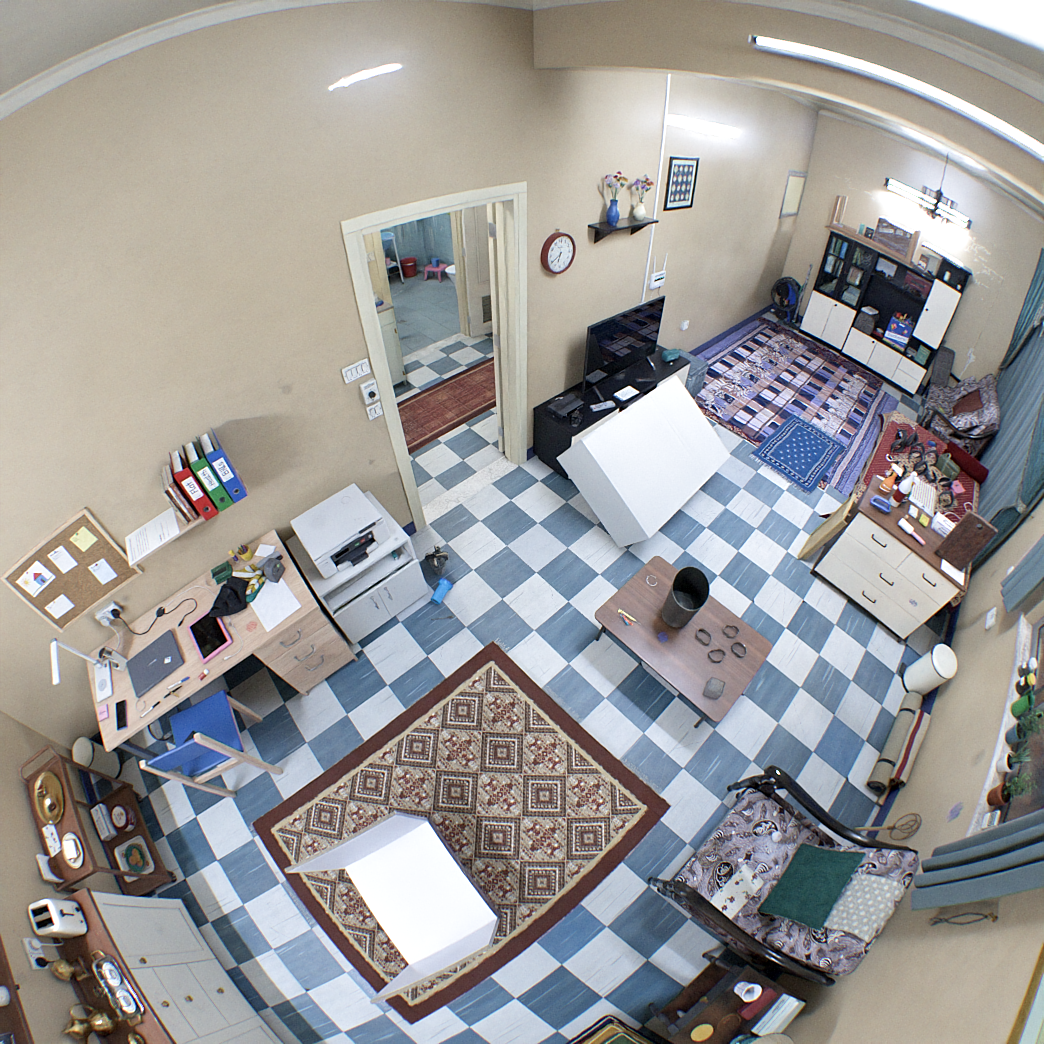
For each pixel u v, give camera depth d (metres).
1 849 0.613
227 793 1.856
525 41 1.514
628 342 3.366
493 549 3.118
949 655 1.973
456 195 1.901
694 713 2.315
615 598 2.479
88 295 1.056
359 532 2.207
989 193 2.474
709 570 2.966
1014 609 1.630
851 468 3.646
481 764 2.164
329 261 1.713
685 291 3.927
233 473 1.713
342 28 1.042
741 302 5.027
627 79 2.004
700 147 2.806
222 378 1.668
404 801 2.015
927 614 2.177
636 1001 1.248
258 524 2.221
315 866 1.285
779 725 2.213
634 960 1.421
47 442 1.174
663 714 2.325
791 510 3.315
